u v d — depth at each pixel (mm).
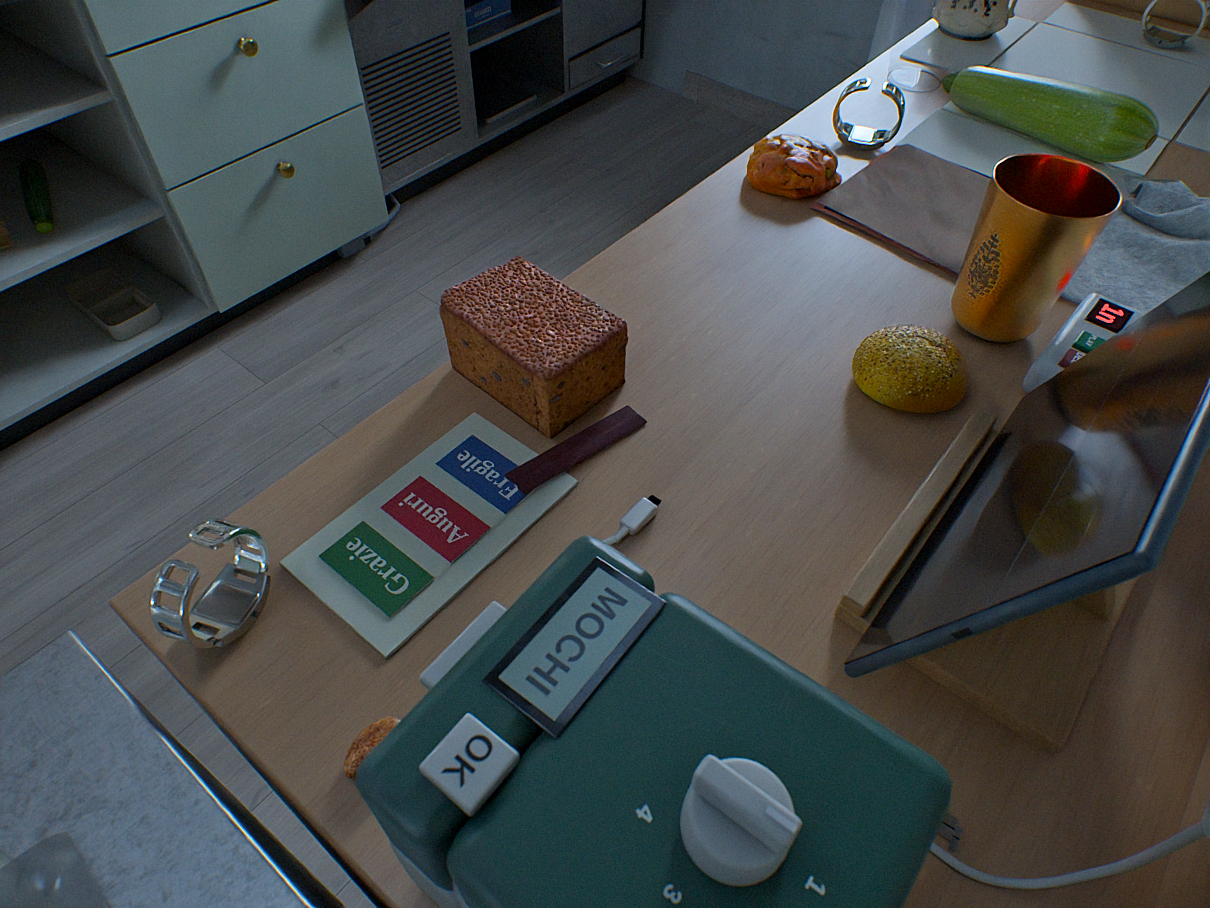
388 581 439
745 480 497
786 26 2395
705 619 283
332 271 2086
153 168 1566
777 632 429
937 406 524
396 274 2084
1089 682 401
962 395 531
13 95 1427
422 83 2082
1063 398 446
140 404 1762
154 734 386
